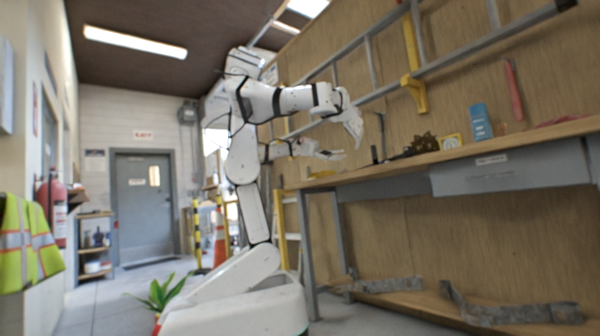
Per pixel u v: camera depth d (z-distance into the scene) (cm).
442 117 135.8
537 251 107.2
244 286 110.9
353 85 183.1
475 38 123.2
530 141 74.7
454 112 131.2
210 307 98.6
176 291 189.8
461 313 100.9
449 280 134.8
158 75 477.2
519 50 110.4
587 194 95.8
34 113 154.8
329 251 206.2
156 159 539.3
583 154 70.1
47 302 178.0
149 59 426.8
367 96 157.6
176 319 90.9
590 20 94.3
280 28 387.2
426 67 128.8
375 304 172.1
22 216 102.8
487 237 121.0
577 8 96.8
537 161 77.5
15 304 125.9
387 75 161.3
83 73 443.5
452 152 91.4
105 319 208.0
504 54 114.5
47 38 202.4
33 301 143.5
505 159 83.5
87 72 442.0
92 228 449.3
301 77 230.0
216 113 592.6
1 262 85.7
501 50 115.3
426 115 142.5
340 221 187.7
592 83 94.2
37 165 160.4
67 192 175.4
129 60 423.1
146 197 517.5
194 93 564.4
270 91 86.9
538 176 77.4
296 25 399.4
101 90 490.0
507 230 115.0
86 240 400.6
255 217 120.4
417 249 148.2
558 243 102.2
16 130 136.0
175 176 539.9
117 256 462.1
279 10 351.2
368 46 158.3
